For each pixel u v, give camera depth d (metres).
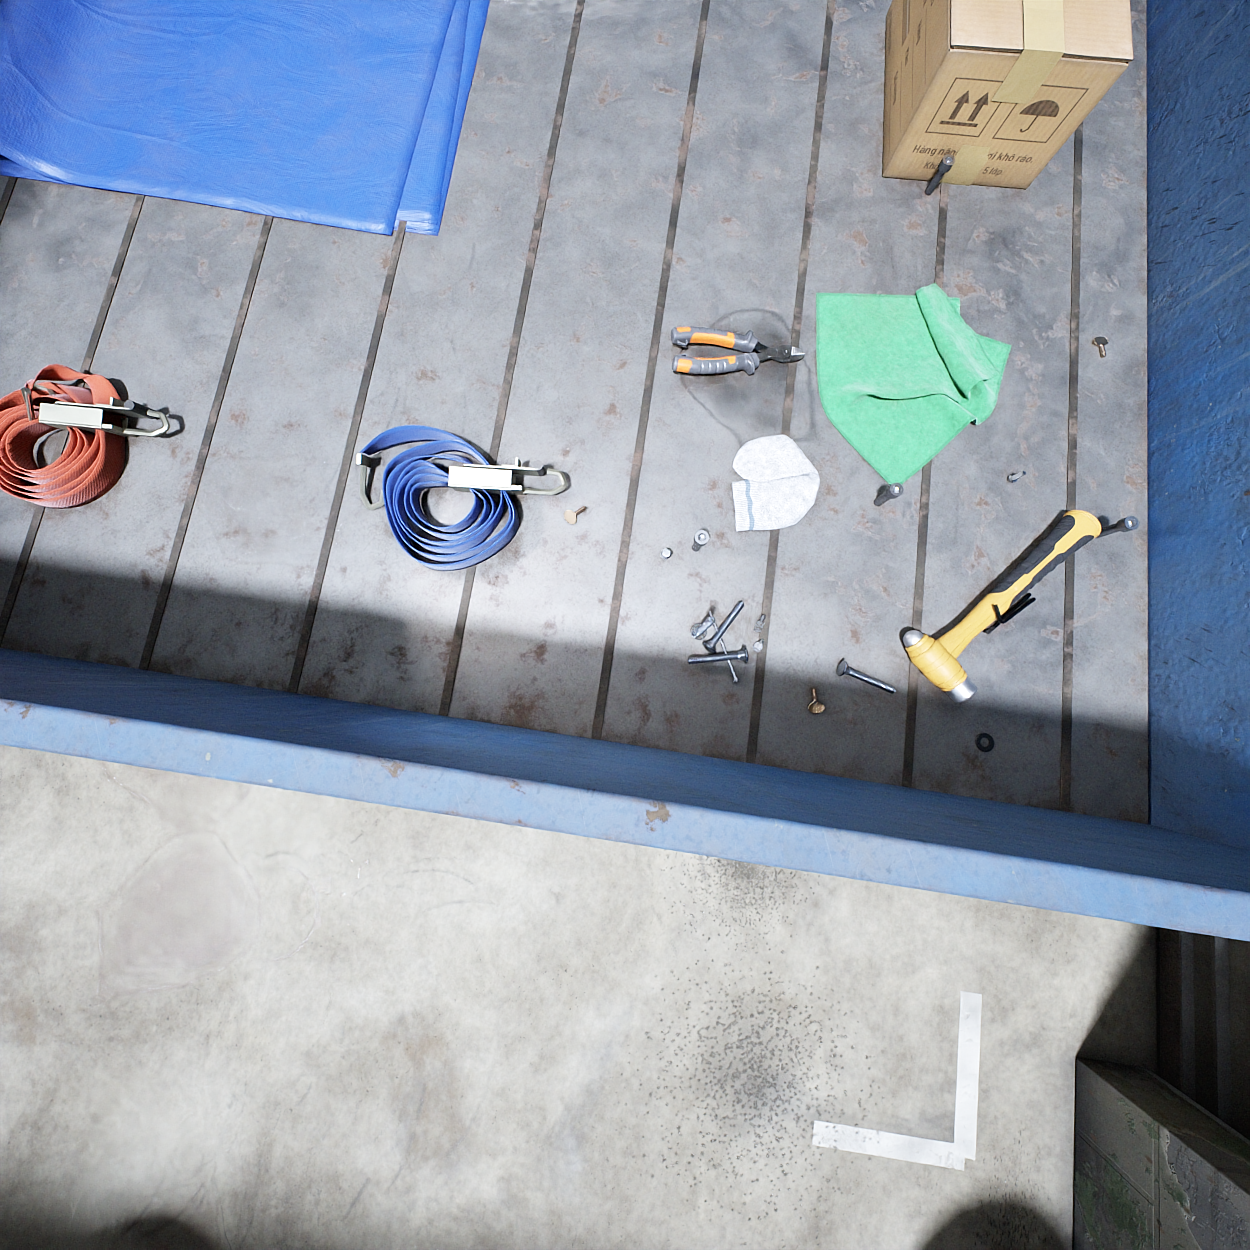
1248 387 0.666
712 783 0.478
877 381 0.793
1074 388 0.796
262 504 0.768
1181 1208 1.062
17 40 0.822
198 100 0.867
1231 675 0.639
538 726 0.722
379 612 0.745
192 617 0.743
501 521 0.765
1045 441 0.785
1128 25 0.681
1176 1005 1.296
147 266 0.825
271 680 0.730
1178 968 1.303
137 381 0.796
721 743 0.719
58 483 0.743
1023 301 0.819
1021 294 0.821
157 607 0.743
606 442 0.783
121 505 0.767
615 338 0.808
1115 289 0.822
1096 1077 1.266
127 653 0.735
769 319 0.813
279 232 0.834
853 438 0.782
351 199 0.840
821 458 0.780
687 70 0.881
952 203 0.844
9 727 0.369
